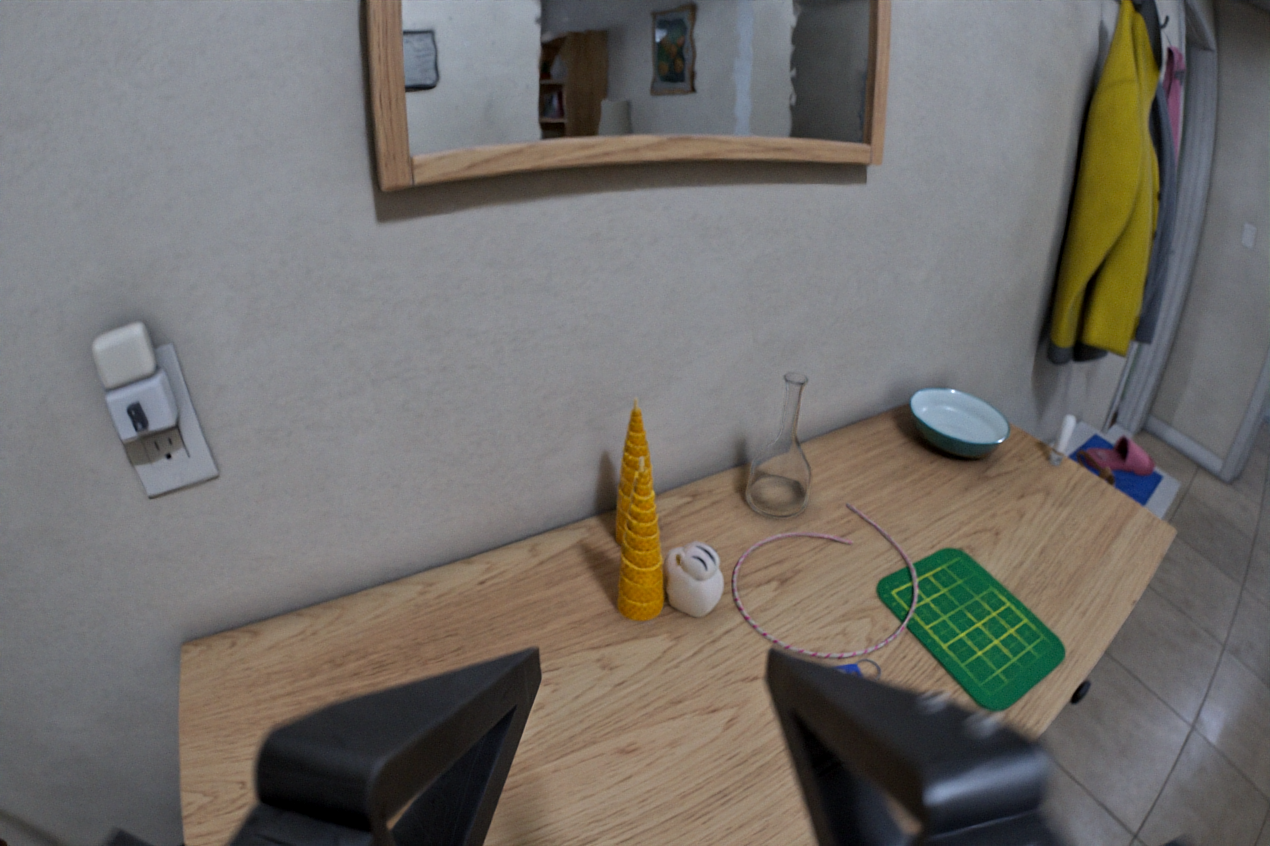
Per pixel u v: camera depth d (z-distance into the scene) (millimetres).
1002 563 531
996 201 726
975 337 860
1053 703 380
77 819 425
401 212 383
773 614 495
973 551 550
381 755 66
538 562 554
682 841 324
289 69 291
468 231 415
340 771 62
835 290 639
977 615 472
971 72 579
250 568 446
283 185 329
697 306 555
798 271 597
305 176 335
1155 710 1040
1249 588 1305
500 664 117
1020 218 782
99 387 312
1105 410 1634
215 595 437
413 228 393
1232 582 1353
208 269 327
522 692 122
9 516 292
